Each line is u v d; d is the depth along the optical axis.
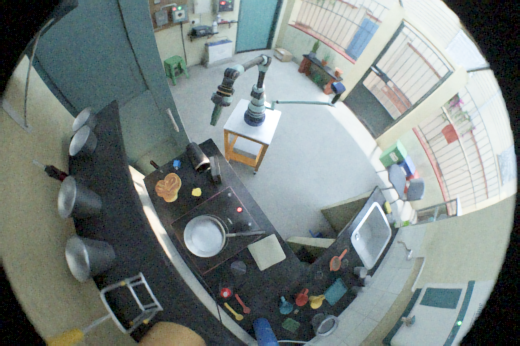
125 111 0.436
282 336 0.540
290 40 2.417
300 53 2.508
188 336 0.127
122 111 0.425
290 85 2.428
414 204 1.944
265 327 0.485
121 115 0.435
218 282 0.625
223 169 0.813
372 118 2.221
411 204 2.021
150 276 0.169
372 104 2.050
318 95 2.466
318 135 2.101
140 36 0.229
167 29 1.315
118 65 0.263
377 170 2.112
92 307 0.087
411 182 1.469
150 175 0.742
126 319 0.125
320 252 0.932
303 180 1.820
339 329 0.491
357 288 0.627
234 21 1.676
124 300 0.140
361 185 1.945
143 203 0.591
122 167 0.216
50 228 0.084
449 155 1.463
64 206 0.114
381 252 0.773
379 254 0.766
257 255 0.689
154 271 0.174
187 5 1.057
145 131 0.607
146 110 0.515
